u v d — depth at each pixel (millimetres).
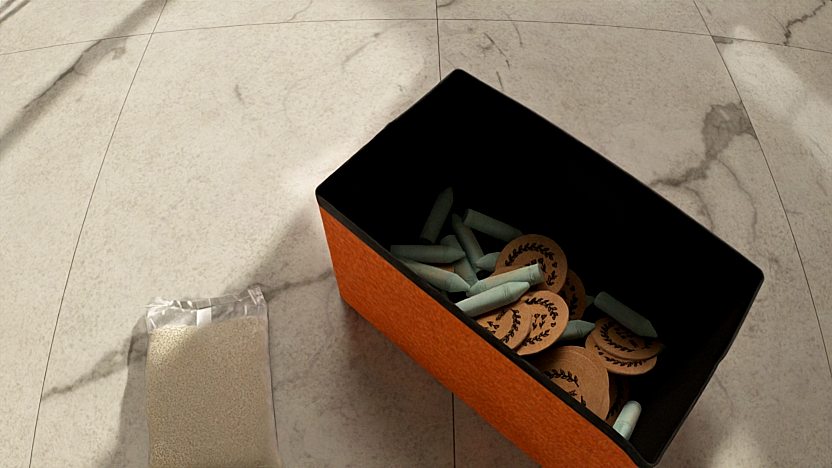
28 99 1045
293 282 832
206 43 1103
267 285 829
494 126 730
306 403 741
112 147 968
